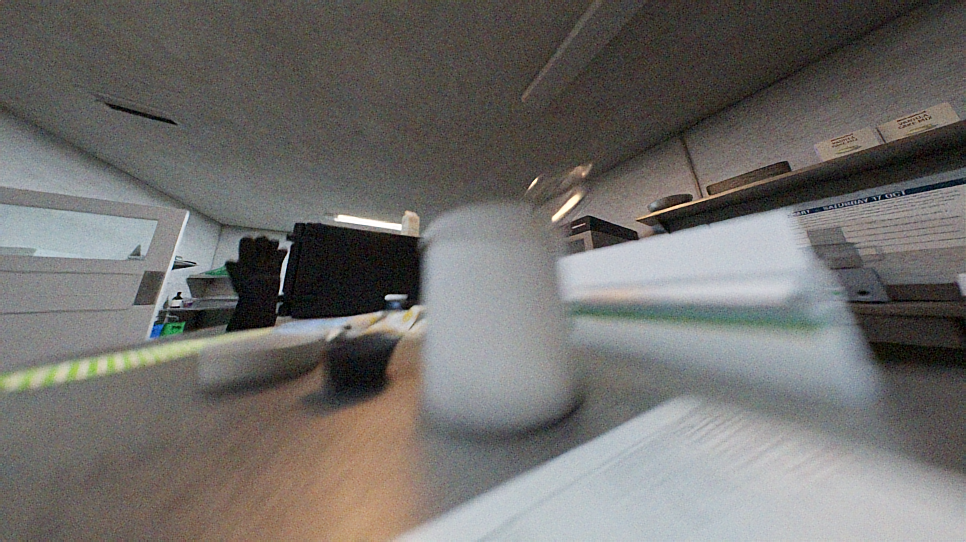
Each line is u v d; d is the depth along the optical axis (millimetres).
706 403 122
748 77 1290
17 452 95
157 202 2393
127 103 1350
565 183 2470
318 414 121
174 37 1026
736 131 1448
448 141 1757
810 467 76
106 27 983
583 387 147
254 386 163
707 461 80
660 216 1582
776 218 235
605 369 181
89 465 87
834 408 114
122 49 1069
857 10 990
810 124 1201
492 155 1946
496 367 106
